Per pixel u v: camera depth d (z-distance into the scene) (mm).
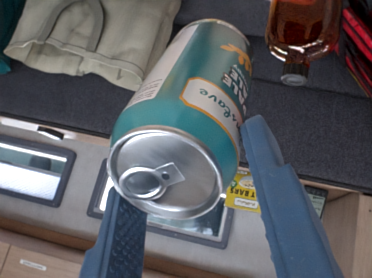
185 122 152
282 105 1138
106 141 1332
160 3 927
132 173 166
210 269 1443
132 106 164
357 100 1124
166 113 153
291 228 112
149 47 895
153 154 159
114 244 157
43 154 1775
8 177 1613
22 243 1231
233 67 205
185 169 160
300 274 99
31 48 1060
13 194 1577
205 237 1457
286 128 1117
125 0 915
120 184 172
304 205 115
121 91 1208
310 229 108
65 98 1221
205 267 1447
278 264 106
